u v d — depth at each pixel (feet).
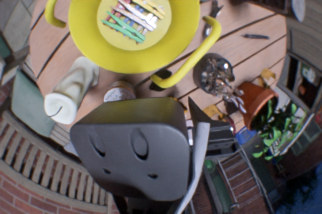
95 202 2.354
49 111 0.349
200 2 0.544
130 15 0.443
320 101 1.659
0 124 1.010
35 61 0.501
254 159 12.530
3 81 1.333
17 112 1.299
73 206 1.752
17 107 1.239
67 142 2.364
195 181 0.187
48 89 0.645
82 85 0.457
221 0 0.470
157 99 0.171
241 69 0.795
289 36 2.193
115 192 0.170
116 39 0.559
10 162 0.966
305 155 3.819
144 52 0.583
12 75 1.667
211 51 0.685
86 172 2.701
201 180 8.590
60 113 0.386
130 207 0.251
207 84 0.717
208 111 0.943
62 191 1.785
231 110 1.072
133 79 0.734
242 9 0.496
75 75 0.442
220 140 0.342
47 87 0.634
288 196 7.630
